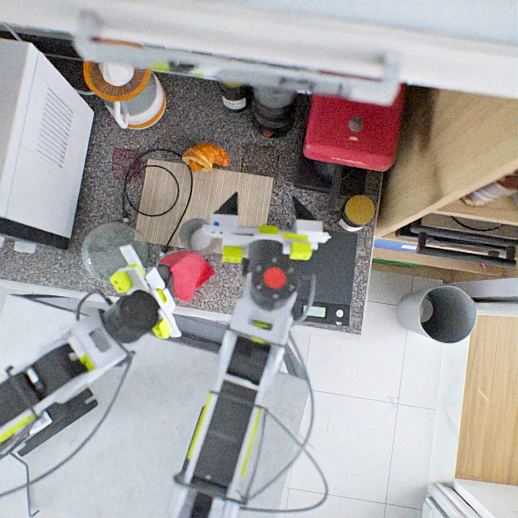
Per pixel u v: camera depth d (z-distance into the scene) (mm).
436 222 914
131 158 937
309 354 1787
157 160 931
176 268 758
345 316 882
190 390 888
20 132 683
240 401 495
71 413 877
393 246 1296
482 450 1751
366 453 1753
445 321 1700
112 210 928
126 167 935
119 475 876
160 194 925
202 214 921
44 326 901
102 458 879
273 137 924
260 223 919
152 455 878
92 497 872
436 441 1755
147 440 881
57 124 789
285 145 937
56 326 901
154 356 895
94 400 878
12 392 499
